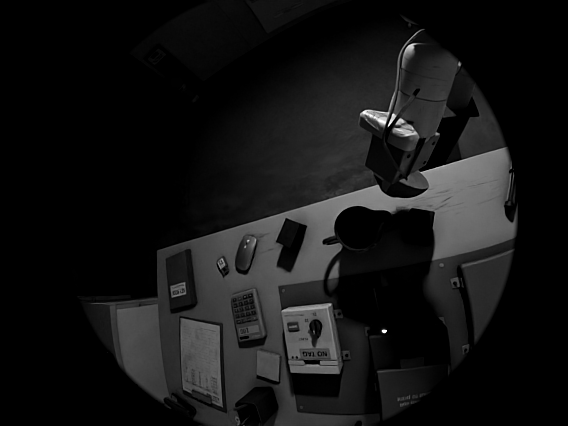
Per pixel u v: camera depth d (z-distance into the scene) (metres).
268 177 1.604
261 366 0.551
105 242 2.708
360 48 1.482
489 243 0.390
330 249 0.548
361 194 0.542
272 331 0.571
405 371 0.307
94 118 2.196
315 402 0.473
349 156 1.347
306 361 0.474
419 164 0.316
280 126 1.659
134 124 2.579
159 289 0.825
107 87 1.900
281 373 0.532
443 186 0.458
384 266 0.482
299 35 1.813
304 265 0.571
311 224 0.587
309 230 0.586
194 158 2.077
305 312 0.488
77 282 2.824
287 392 0.513
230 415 0.566
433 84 0.206
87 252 2.986
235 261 0.656
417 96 0.224
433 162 0.947
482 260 0.366
